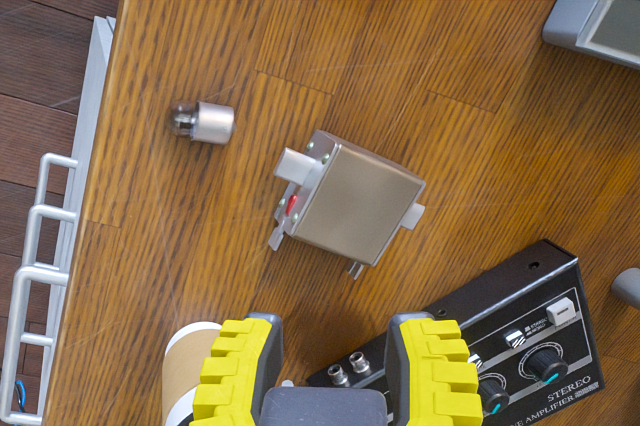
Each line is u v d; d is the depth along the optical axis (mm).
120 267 306
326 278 322
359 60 257
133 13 238
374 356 339
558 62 266
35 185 973
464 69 264
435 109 273
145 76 252
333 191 263
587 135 288
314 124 272
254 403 166
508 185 300
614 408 410
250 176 283
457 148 285
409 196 268
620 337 371
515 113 278
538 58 264
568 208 311
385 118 273
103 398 358
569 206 311
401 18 249
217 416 161
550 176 299
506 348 326
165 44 245
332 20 246
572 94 275
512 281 312
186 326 329
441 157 287
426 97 269
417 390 158
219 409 164
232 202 290
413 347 173
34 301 1104
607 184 305
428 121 276
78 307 318
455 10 249
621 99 279
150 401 363
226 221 296
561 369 320
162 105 260
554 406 358
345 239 278
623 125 287
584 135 288
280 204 289
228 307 327
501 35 257
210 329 314
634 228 323
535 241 322
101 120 263
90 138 439
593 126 286
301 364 358
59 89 889
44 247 1041
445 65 262
